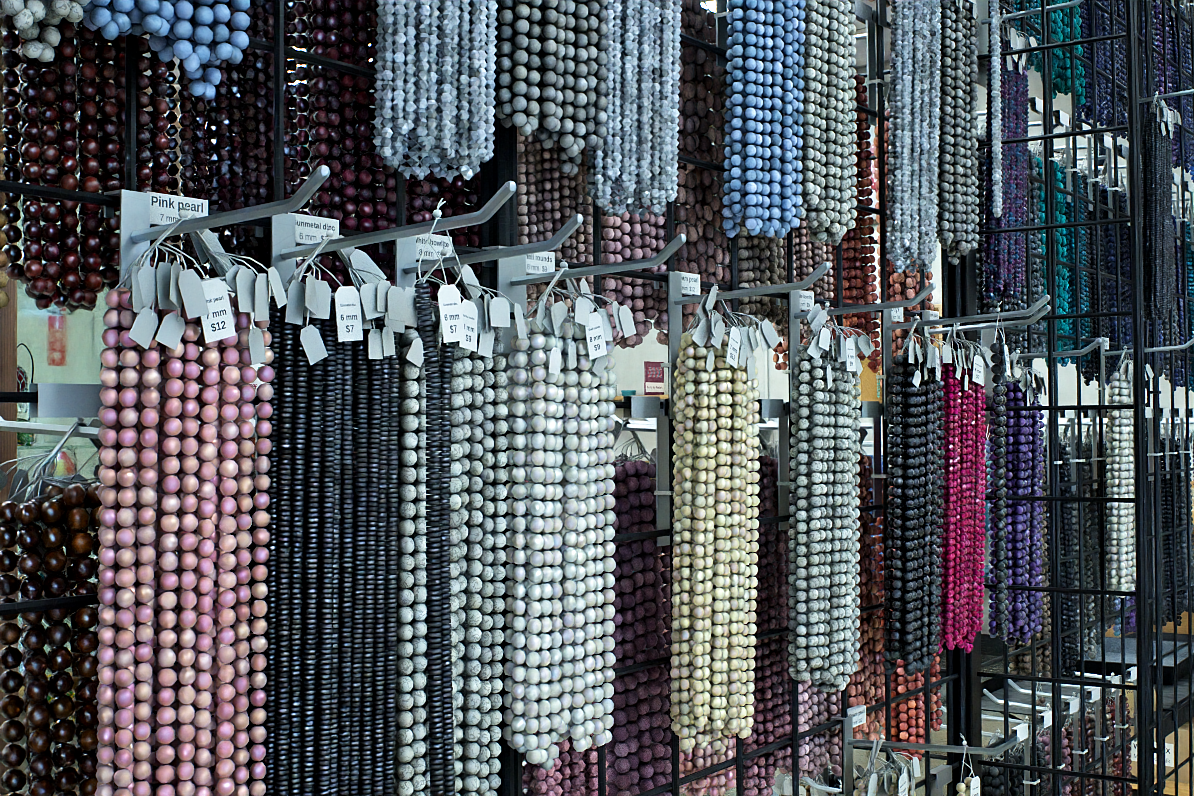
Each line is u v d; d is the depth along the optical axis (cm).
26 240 55.8
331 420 58.2
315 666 57.8
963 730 122.7
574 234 82.0
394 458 61.8
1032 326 144.7
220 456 54.9
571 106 72.2
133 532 51.3
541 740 69.6
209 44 55.4
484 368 67.4
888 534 107.4
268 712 56.4
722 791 93.3
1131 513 154.1
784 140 91.7
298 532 57.2
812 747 104.8
